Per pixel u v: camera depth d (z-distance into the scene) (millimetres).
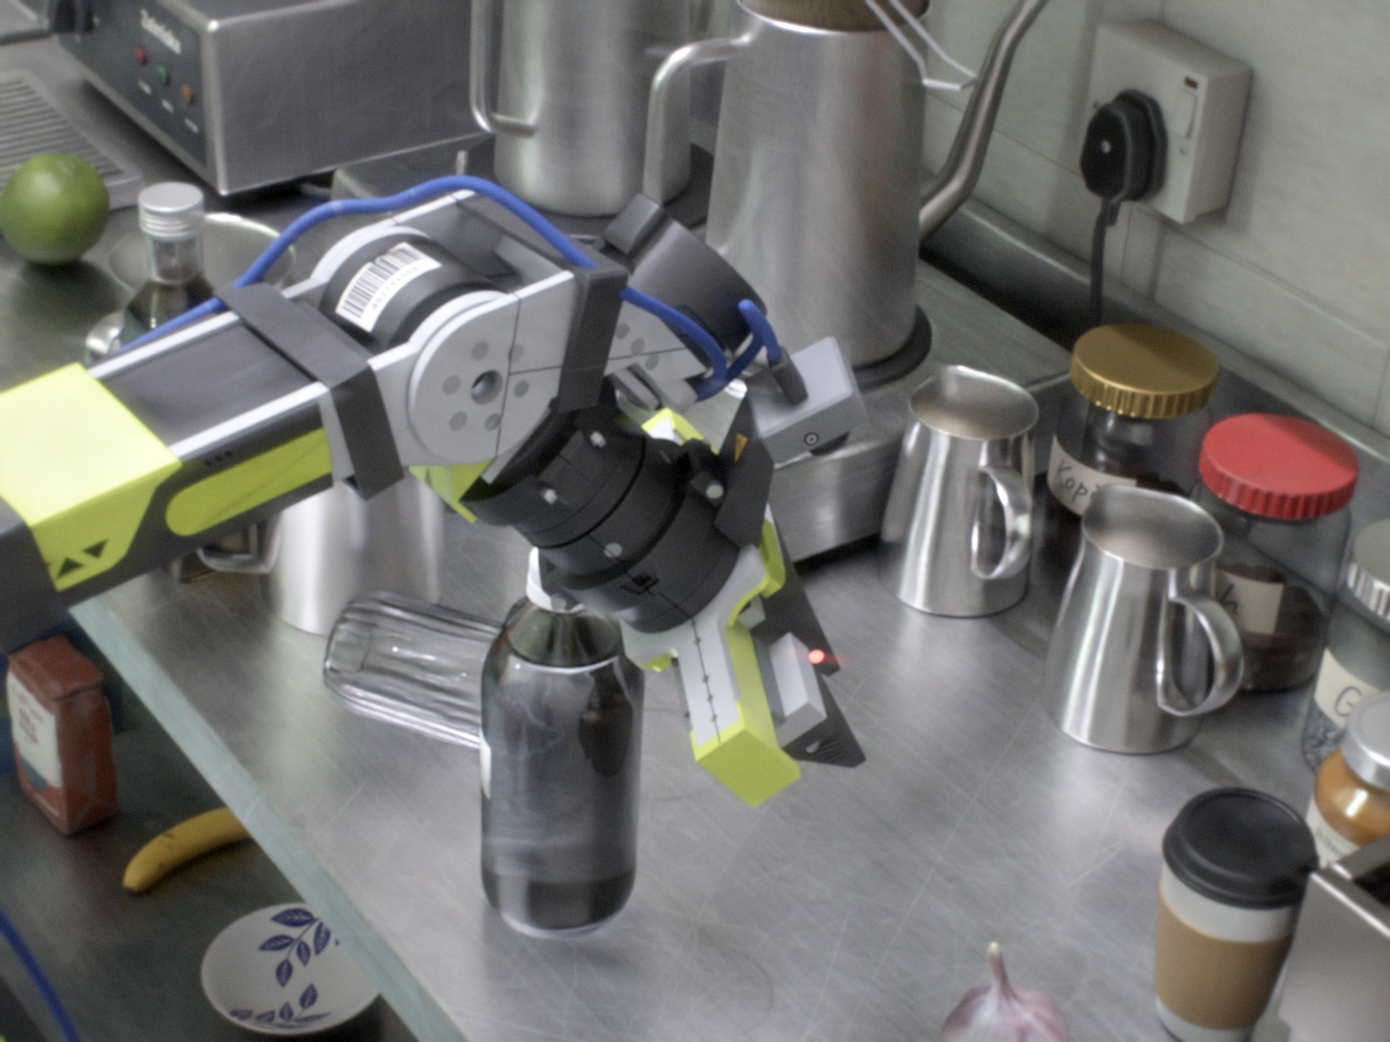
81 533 698
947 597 1326
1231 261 1386
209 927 2039
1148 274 1444
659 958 1097
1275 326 1371
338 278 784
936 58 1549
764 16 1298
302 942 2010
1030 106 1488
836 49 1285
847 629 1319
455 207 812
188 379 749
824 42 1283
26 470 709
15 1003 771
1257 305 1378
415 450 769
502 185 1560
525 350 771
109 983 1978
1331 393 1350
